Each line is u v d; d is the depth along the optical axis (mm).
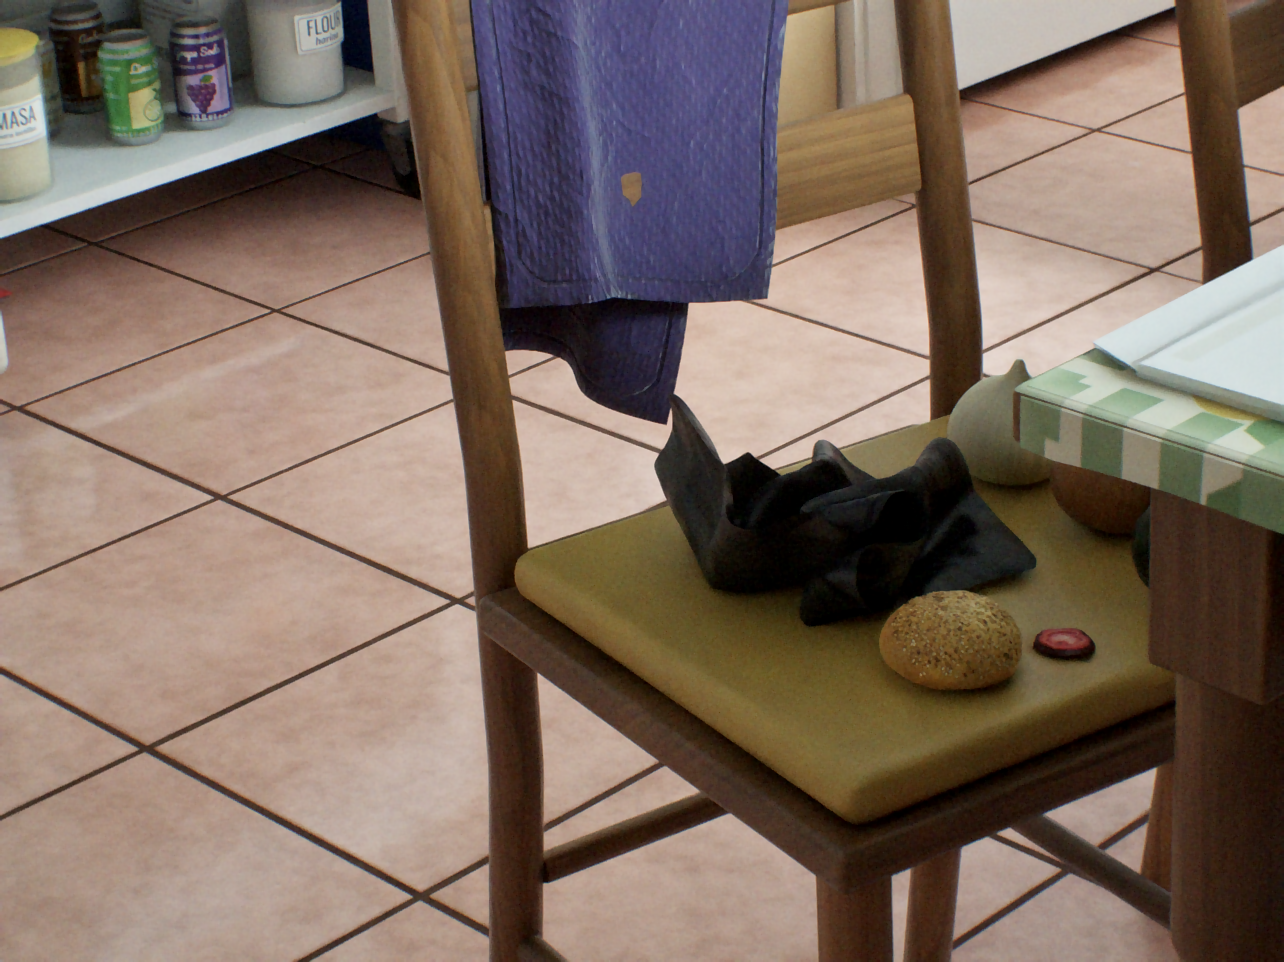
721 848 2352
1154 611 1283
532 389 3179
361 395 3186
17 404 3209
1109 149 3771
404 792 2451
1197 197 2032
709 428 3068
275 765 2500
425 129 1724
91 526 2929
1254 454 1174
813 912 2266
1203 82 1997
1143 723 1623
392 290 3454
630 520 1807
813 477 1730
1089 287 3362
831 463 1740
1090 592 1696
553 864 1919
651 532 1791
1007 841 2344
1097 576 1713
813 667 1633
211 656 2677
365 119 3890
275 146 3935
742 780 1590
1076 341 3225
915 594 1695
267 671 2647
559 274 1756
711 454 1704
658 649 1664
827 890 1549
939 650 1589
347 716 2568
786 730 1576
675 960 2217
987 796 1565
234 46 3724
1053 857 2319
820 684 1616
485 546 1802
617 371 1888
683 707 1649
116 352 3326
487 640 1830
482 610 1791
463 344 1760
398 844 2380
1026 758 1587
